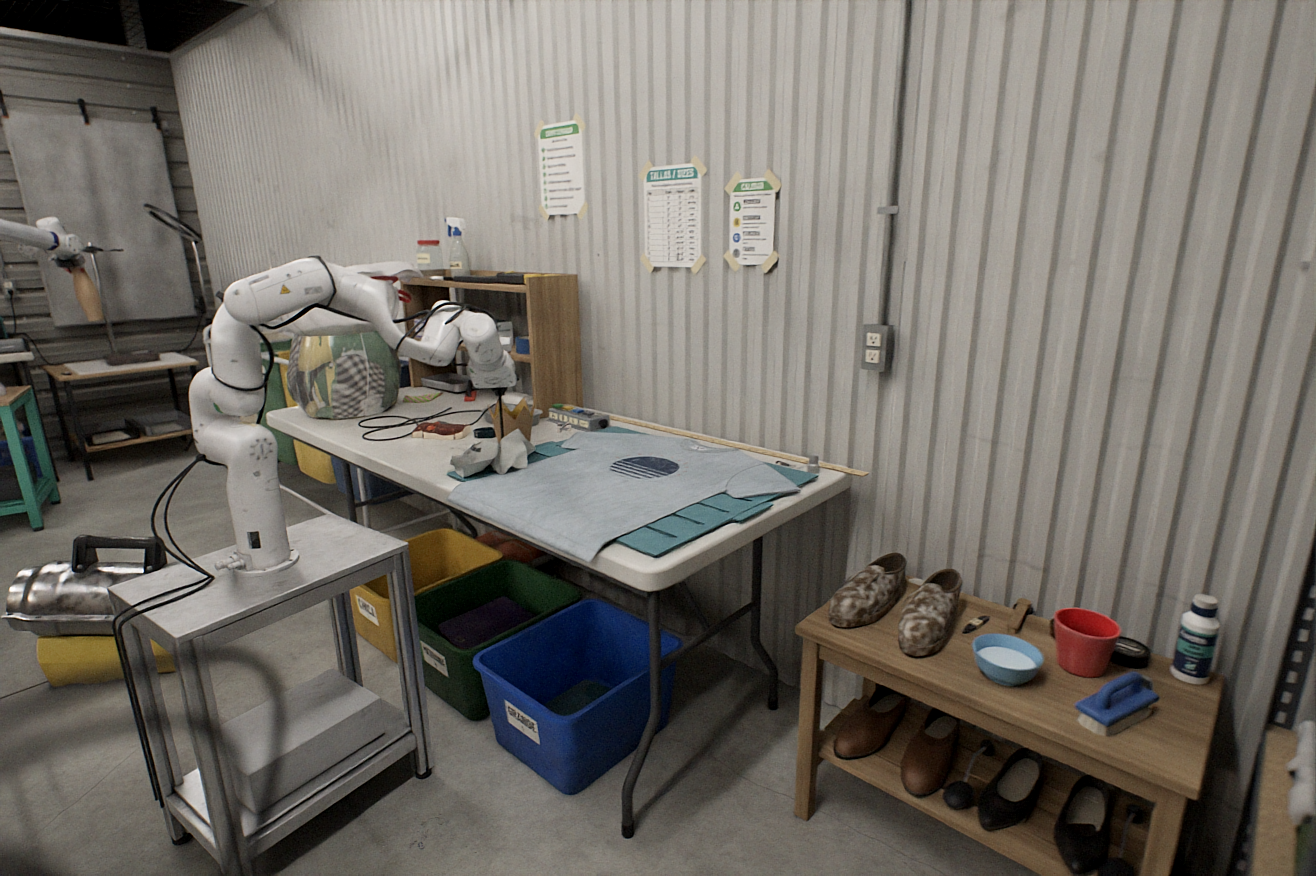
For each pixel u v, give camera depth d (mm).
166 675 2195
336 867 1518
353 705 1651
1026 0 1346
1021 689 1286
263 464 1426
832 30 1608
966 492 1623
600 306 2298
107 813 1669
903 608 1567
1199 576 1341
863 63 1564
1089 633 1367
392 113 2890
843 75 1600
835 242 1698
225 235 4515
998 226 1461
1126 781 1139
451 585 2231
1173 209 1252
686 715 1983
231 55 3859
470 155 2596
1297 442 1216
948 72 1463
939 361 1593
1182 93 1221
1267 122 1157
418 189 2879
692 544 1339
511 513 1480
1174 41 1211
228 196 4319
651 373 2206
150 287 4565
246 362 1380
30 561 2990
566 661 2073
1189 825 1444
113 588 1415
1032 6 1330
